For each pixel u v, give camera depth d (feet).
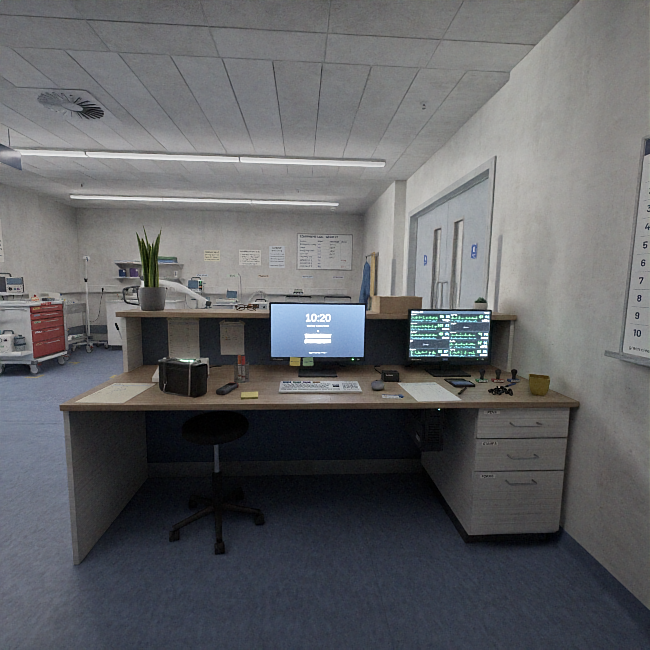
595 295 5.151
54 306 16.745
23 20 6.058
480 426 5.403
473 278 9.761
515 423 5.432
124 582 4.997
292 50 6.742
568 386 5.659
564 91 5.793
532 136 6.594
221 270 22.798
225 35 6.356
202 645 4.149
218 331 7.399
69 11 5.837
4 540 5.765
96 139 11.166
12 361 15.411
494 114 8.222
